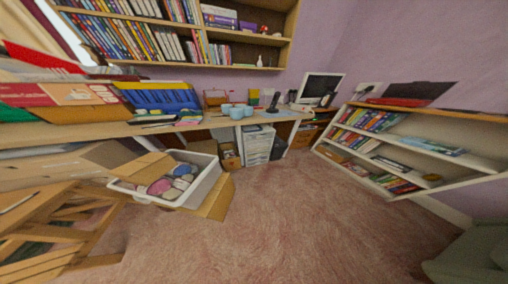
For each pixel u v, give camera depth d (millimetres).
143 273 449
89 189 463
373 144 758
